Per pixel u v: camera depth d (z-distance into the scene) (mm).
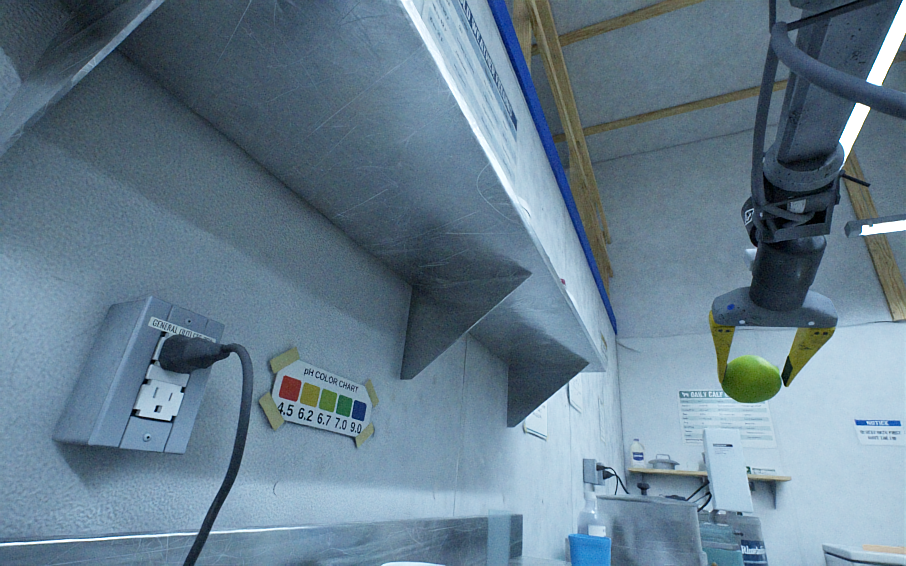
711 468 2124
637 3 3740
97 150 385
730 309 519
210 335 398
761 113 301
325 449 598
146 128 425
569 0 3761
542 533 1474
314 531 530
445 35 1143
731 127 4875
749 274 4237
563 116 2817
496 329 1029
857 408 3549
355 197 589
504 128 1559
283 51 393
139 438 336
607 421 3281
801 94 317
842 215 4161
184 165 457
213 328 401
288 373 547
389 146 494
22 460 319
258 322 520
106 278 381
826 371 3730
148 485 393
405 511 755
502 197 563
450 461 926
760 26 3837
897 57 3955
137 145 416
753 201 454
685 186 4878
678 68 4267
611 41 4069
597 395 2960
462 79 1223
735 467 2088
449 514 897
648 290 4549
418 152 499
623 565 1111
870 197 4092
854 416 3536
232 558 431
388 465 725
